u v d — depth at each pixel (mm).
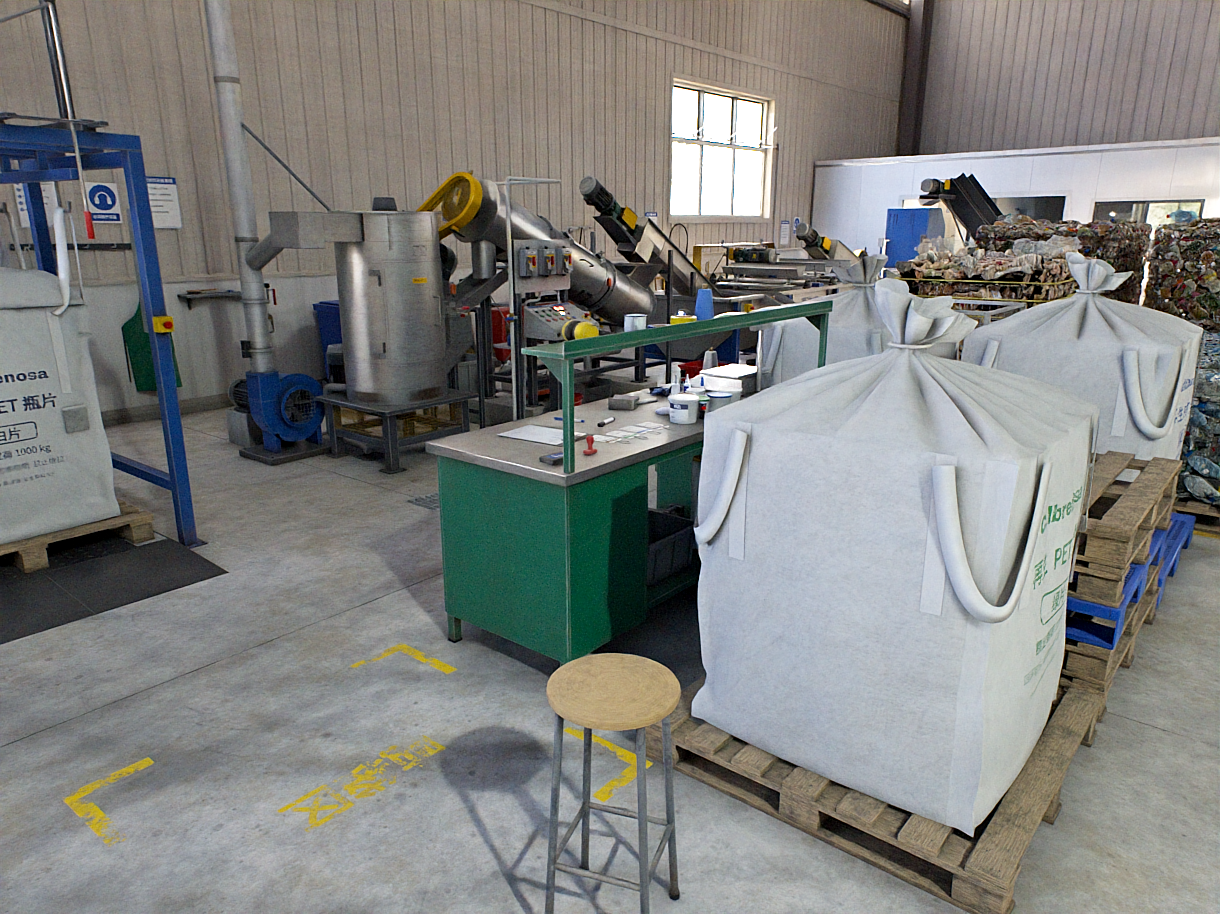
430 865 2340
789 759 2545
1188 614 3841
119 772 2747
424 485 5700
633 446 3312
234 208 5839
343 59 8474
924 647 2200
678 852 2385
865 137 17663
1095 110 16805
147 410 7582
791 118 15274
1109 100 16635
